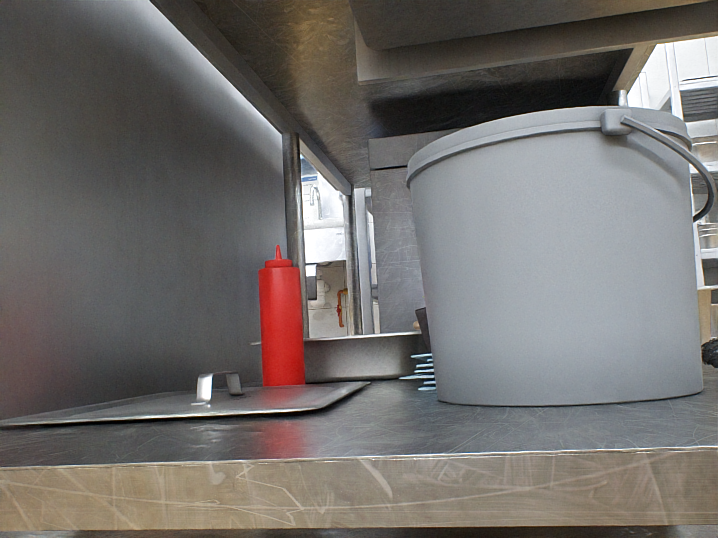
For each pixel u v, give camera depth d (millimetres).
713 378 584
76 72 791
